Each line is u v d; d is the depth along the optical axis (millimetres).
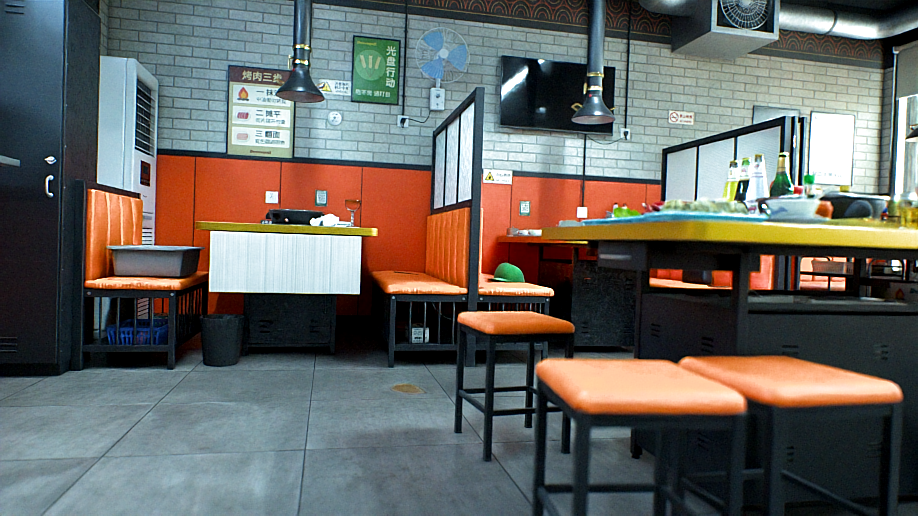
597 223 1750
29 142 2694
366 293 4608
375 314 4256
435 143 4594
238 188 4392
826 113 5437
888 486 1181
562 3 4884
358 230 3152
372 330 4537
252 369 3065
